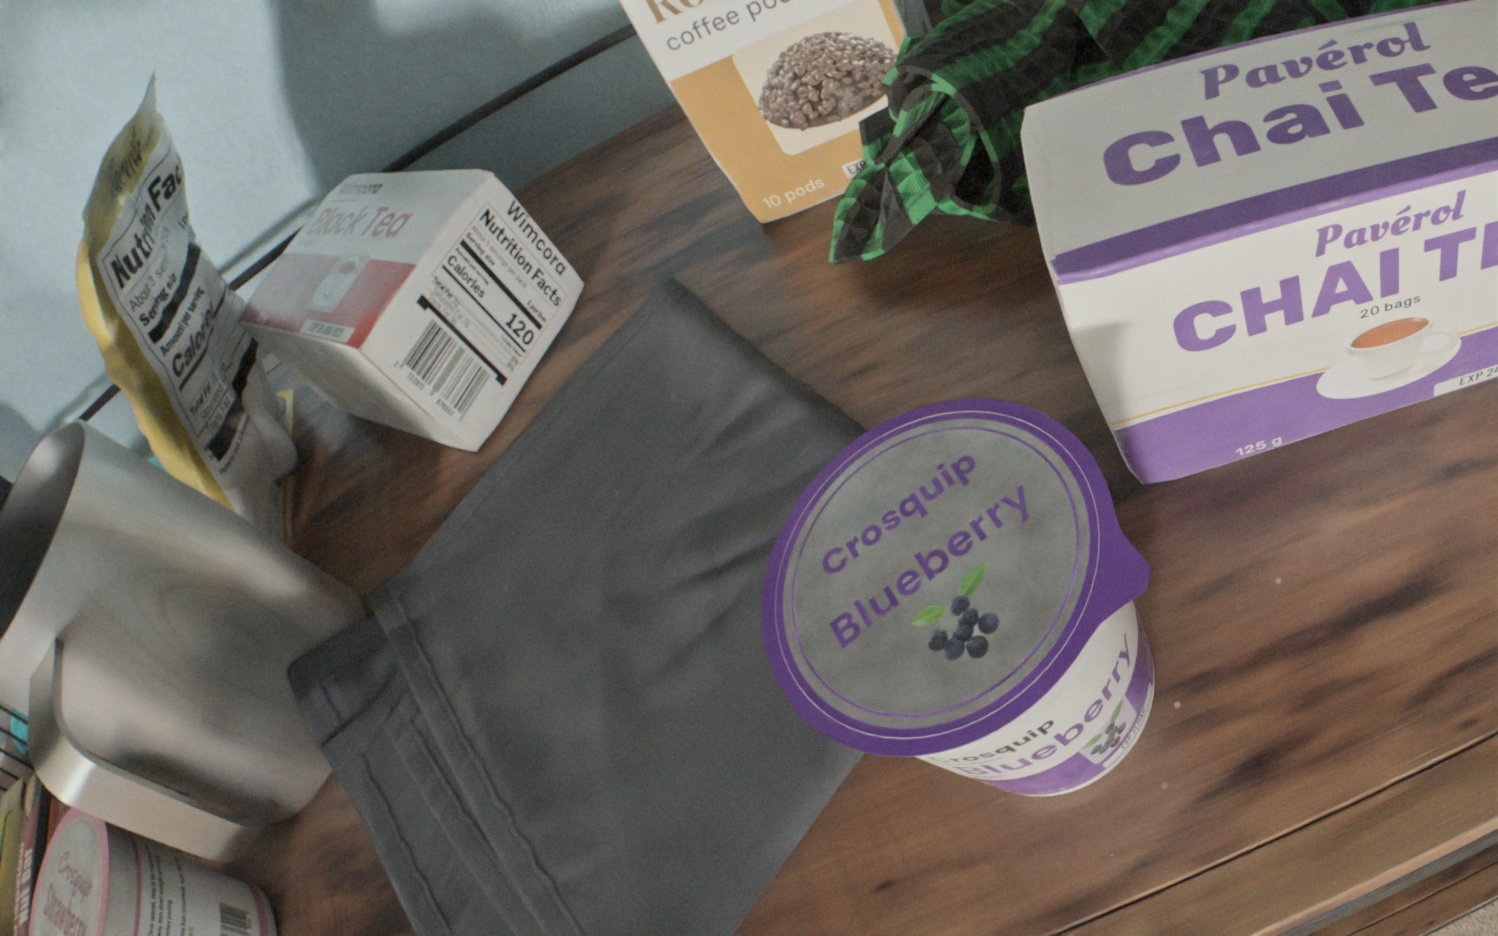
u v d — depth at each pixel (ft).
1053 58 0.898
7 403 0.569
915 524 0.503
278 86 0.722
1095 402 0.816
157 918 0.357
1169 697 0.685
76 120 0.487
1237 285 0.611
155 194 0.489
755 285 0.895
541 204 0.995
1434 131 0.621
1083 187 0.592
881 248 0.844
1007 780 0.565
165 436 0.517
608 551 0.716
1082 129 0.624
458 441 0.758
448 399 0.722
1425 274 0.672
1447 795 0.653
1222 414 0.722
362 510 0.745
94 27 0.444
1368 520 0.761
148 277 0.463
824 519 0.504
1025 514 0.508
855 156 0.932
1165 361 0.646
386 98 0.861
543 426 0.795
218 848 0.405
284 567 0.561
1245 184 0.592
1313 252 0.612
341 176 0.883
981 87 0.814
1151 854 0.627
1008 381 0.827
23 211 0.471
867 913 0.594
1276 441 0.782
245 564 0.503
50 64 0.411
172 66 0.575
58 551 0.296
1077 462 0.525
